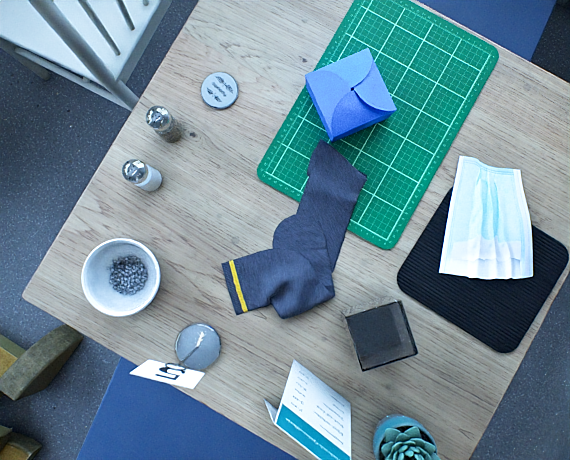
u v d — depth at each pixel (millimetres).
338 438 606
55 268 746
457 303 739
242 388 733
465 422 730
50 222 1492
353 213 749
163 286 744
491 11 1067
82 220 751
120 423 1008
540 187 754
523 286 740
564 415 1453
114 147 758
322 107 710
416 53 766
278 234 746
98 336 739
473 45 767
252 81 765
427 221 750
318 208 747
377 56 766
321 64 765
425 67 764
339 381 734
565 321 1472
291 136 757
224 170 756
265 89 764
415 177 753
